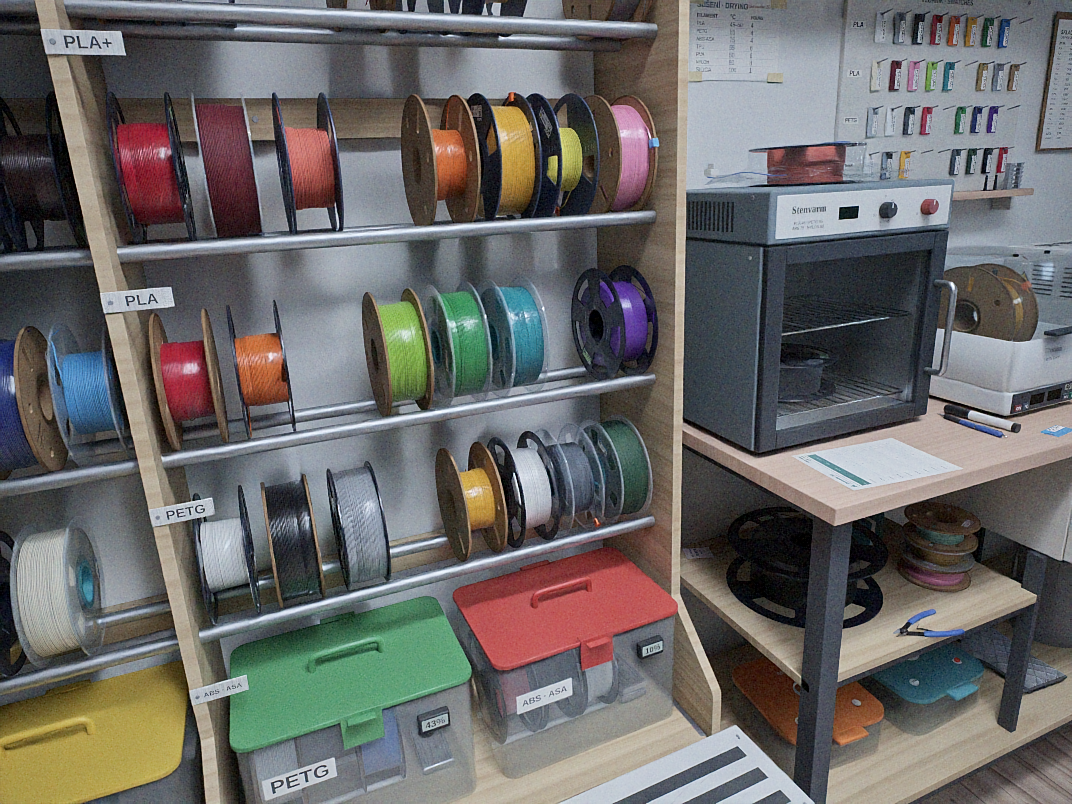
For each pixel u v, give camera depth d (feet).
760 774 3.380
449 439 4.338
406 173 3.612
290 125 3.496
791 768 4.517
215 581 3.322
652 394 4.038
